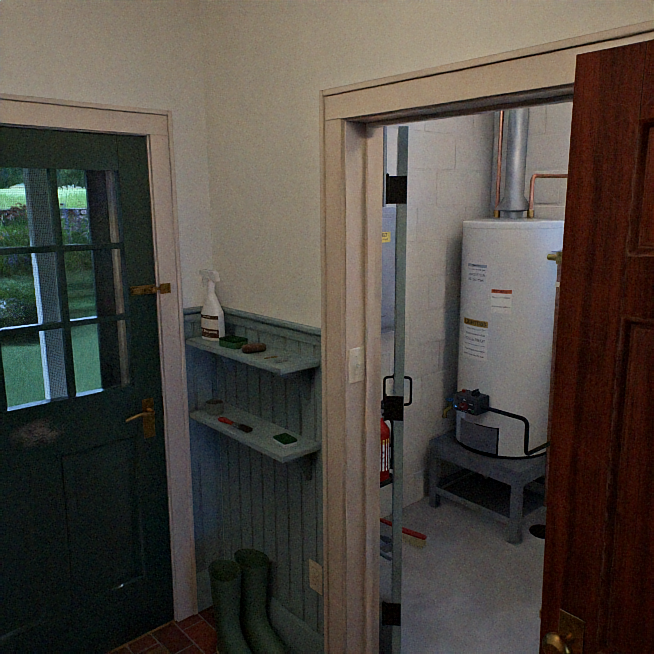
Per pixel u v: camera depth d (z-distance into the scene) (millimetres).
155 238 2368
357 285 2000
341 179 1901
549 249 3113
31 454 2185
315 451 2206
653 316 987
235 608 2367
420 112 1705
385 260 3063
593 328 1062
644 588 1061
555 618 1197
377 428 2160
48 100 2040
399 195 2027
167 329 2442
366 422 2104
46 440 2212
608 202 1016
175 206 2382
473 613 2709
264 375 2378
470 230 3230
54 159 2101
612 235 1018
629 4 1249
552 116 3411
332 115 1889
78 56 2109
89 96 2148
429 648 2503
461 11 1532
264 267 2285
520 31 1425
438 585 2901
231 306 2488
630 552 1072
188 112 2395
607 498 1085
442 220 3495
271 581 2533
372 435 2129
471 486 3885
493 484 3911
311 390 2173
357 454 2110
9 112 1981
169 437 2514
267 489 2467
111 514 2418
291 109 2054
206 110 2433
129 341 2381
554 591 1190
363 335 2050
